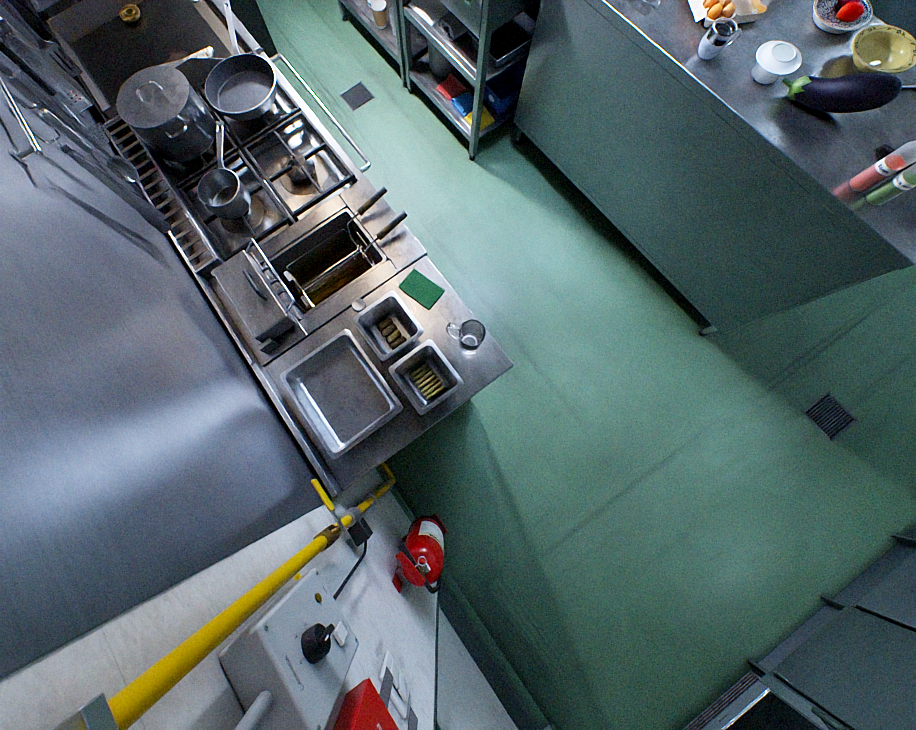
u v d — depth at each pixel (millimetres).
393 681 679
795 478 1787
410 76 2282
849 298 1952
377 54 2502
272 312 1075
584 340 1996
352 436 1068
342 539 920
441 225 2198
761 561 1722
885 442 1795
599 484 1838
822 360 1895
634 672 1661
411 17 1921
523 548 1798
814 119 1189
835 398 1852
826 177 1144
